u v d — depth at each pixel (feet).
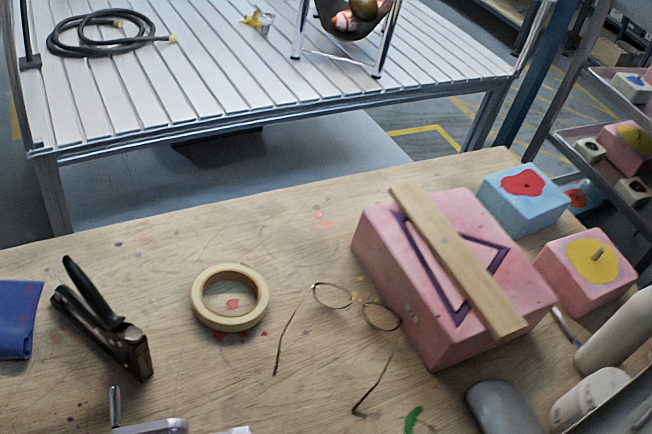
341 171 6.484
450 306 2.210
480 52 5.125
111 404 1.695
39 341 1.992
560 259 2.566
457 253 2.289
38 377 1.880
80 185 5.611
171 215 2.612
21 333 1.914
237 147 6.496
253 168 6.262
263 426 1.924
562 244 2.647
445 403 2.107
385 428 1.991
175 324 2.178
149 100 3.579
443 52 4.929
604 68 3.740
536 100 10.554
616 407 1.688
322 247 2.625
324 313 2.346
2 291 2.099
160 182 5.845
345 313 2.363
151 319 2.174
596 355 2.183
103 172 5.814
